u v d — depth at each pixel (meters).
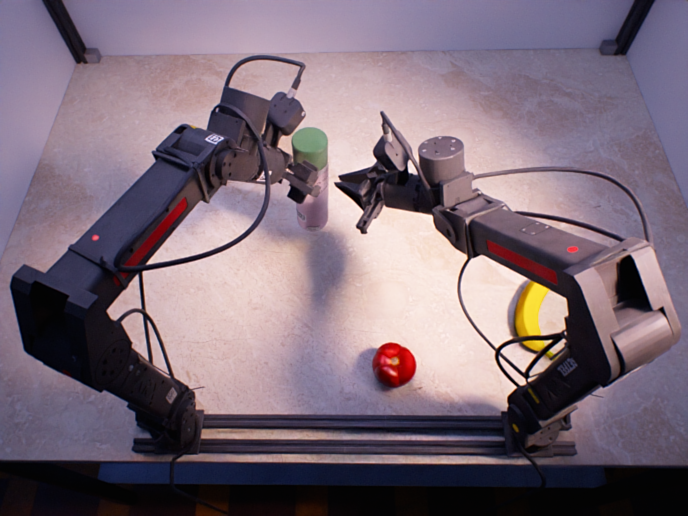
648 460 0.831
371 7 1.235
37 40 1.181
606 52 1.300
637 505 1.565
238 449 0.837
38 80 1.185
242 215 1.093
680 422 0.858
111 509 1.600
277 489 1.615
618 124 1.191
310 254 1.041
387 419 0.855
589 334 0.498
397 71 1.301
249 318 0.974
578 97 1.238
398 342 0.942
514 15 1.248
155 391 0.666
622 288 0.517
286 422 0.857
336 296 0.992
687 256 1.014
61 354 0.505
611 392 0.886
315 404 0.890
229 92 0.653
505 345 0.647
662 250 1.022
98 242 0.511
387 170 0.751
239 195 1.120
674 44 1.110
